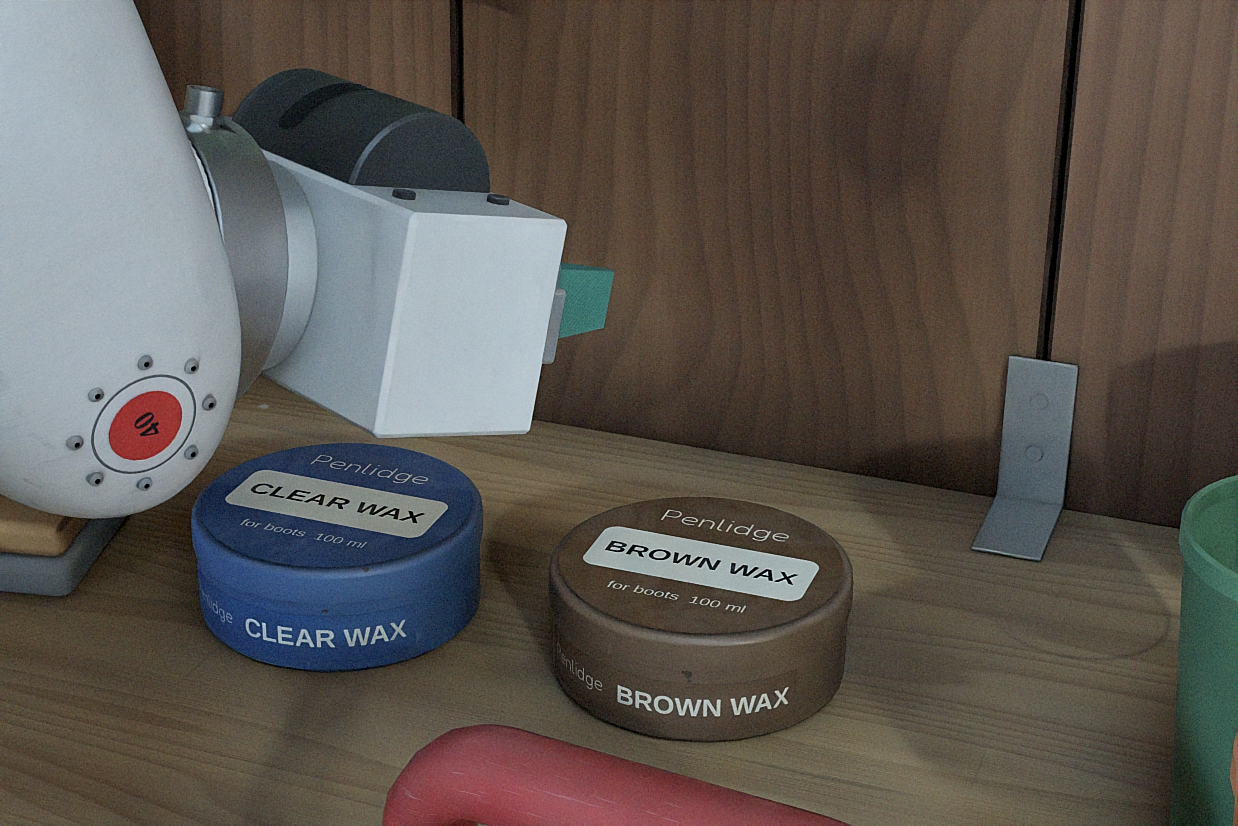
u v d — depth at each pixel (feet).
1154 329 2.514
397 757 2.147
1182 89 2.398
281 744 2.164
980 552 2.531
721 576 2.226
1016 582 2.469
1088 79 2.429
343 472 2.424
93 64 1.484
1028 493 2.636
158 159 1.553
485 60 2.674
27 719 2.197
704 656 2.125
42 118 1.468
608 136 2.657
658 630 2.135
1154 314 2.507
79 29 1.469
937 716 2.222
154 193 1.559
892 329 2.627
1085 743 2.180
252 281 1.845
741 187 2.623
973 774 2.131
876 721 2.213
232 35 2.782
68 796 2.080
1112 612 2.411
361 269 1.882
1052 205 2.503
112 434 1.629
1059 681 2.283
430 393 1.893
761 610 2.166
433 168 1.956
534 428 2.811
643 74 2.611
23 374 1.564
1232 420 2.524
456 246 1.864
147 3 2.806
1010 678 2.288
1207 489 1.945
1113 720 2.218
